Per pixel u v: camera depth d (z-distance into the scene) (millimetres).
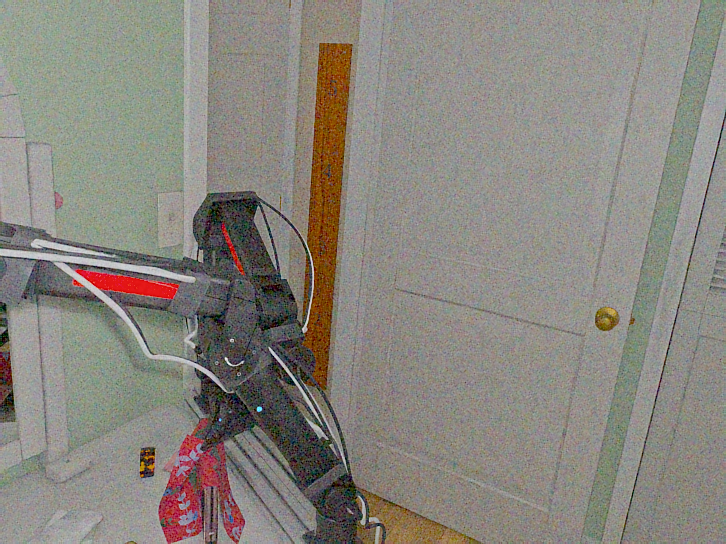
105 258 538
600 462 1927
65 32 912
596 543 1980
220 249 1071
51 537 821
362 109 1993
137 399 1206
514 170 1732
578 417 1773
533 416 1849
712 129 1583
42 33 880
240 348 636
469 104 1764
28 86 878
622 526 1918
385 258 2015
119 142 1041
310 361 884
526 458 1888
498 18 1673
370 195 2043
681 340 1769
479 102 1747
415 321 2003
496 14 1674
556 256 1717
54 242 534
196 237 1077
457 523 2070
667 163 1663
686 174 1646
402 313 2026
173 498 914
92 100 977
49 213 892
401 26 1826
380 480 2211
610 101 1566
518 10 1642
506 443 1915
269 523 917
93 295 572
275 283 933
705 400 1771
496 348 1869
